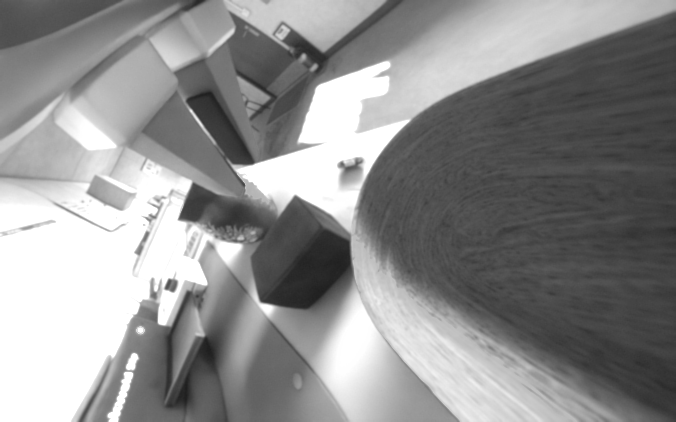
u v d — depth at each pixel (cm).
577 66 5.4
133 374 14.8
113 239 143.8
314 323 13.5
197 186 19.4
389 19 133.9
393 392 7.7
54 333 47.7
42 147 159.6
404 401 7.4
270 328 16.8
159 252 112.8
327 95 181.6
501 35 65.4
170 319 32.5
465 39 74.9
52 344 45.3
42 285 60.1
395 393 7.7
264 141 293.4
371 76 130.2
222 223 22.2
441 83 76.2
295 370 12.0
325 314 13.1
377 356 8.7
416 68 93.0
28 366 40.9
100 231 143.8
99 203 215.7
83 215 147.8
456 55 75.0
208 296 33.3
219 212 21.9
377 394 8.1
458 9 84.8
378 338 9.1
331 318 12.5
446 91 72.7
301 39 208.1
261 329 17.7
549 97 5.9
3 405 36.5
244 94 369.1
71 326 51.3
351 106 139.5
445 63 78.0
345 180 18.5
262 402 12.7
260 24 211.4
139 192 431.1
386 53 122.7
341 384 9.4
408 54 102.2
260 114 401.0
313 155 25.7
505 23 66.6
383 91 113.0
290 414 10.7
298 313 15.4
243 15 206.8
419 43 97.0
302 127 200.6
